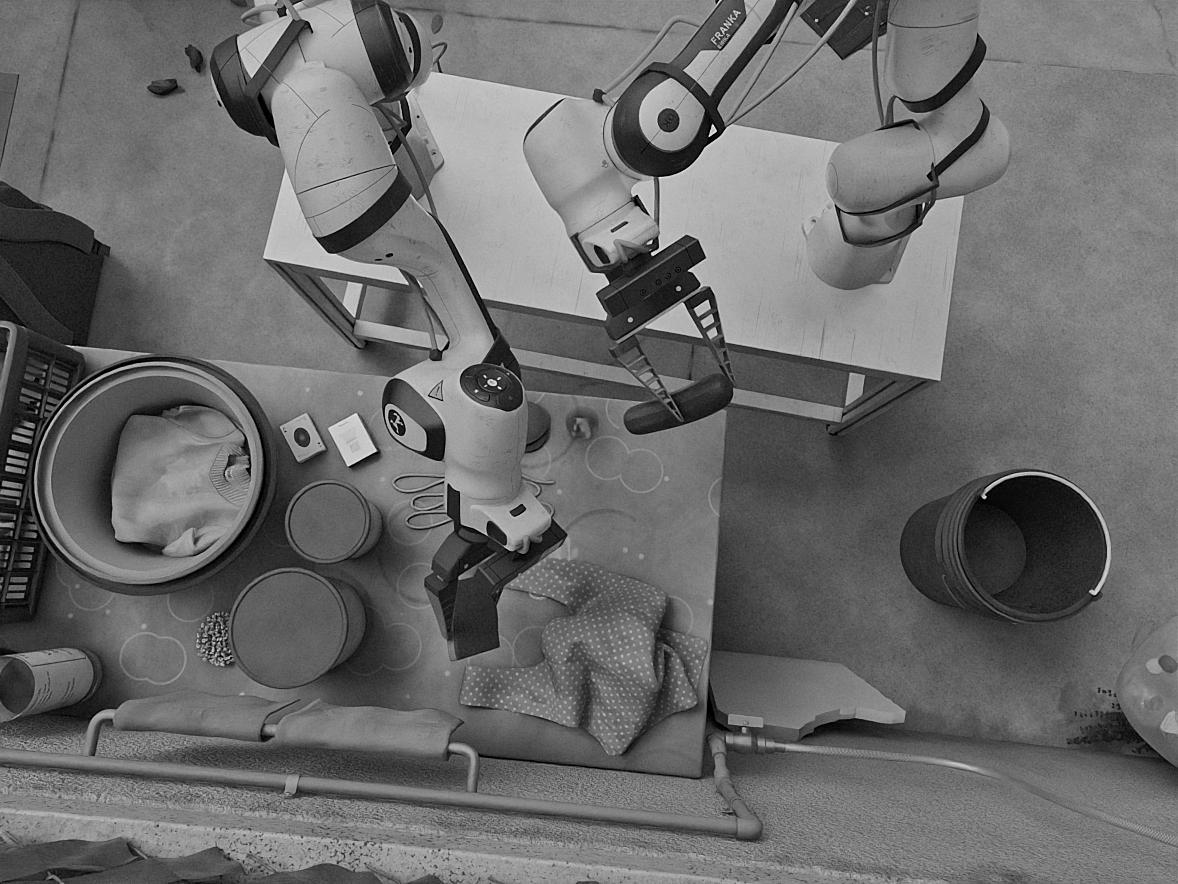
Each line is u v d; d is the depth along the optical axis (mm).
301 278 1667
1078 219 2229
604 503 1308
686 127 886
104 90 2270
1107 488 2122
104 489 1267
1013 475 1733
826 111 2272
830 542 2098
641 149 893
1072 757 1878
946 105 1154
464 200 1593
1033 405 2153
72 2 2308
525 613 1282
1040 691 2046
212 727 1008
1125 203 2236
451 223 1586
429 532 1300
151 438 1277
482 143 1611
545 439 1319
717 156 1609
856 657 2056
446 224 1586
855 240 1419
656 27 2307
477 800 959
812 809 1144
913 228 1361
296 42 923
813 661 2040
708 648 1276
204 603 1282
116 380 1198
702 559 1296
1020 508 1918
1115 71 2293
